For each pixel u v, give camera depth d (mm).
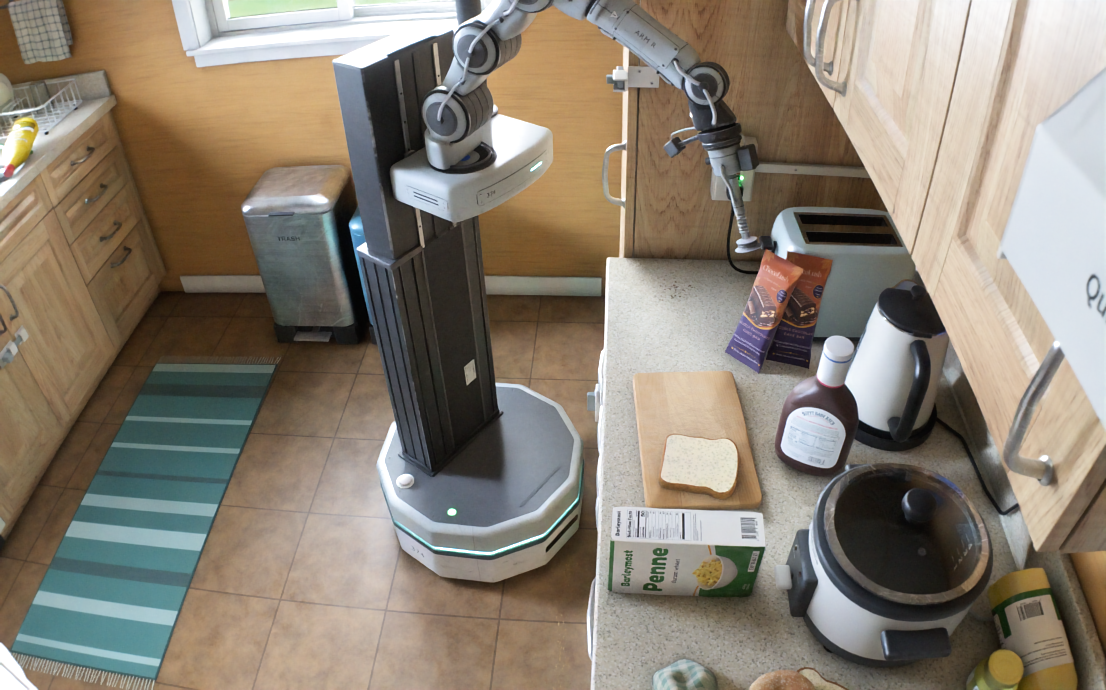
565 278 2949
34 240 2220
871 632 832
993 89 528
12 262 2118
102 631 1928
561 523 2024
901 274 1260
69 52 2369
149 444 2473
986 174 564
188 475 2368
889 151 772
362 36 2352
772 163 1410
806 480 1133
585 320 2889
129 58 2451
